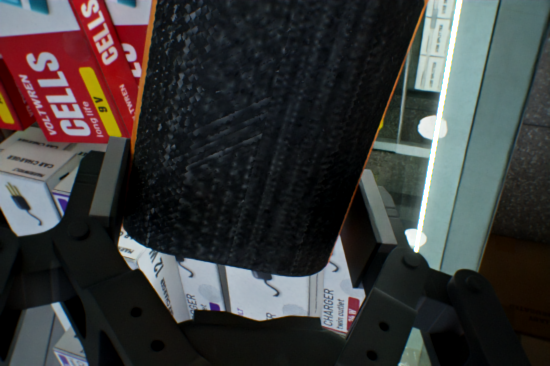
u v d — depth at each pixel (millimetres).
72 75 283
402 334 118
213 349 110
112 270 118
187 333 112
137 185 153
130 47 288
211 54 129
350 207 172
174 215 150
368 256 153
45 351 1030
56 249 121
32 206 344
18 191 339
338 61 131
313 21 126
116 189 140
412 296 134
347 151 145
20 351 1054
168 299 322
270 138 140
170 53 132
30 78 297
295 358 113
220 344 112
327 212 154
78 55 271
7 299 121
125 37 285
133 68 297
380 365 110
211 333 113
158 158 144
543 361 1117
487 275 1309
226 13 125
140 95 145
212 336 113
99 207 133
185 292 342
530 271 1309
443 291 145
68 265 117
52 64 283
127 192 159
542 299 1239
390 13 127
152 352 100
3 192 347
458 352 148
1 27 280
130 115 299
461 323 136
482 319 134
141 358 99
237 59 130
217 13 125
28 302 125
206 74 131
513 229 1391
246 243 156
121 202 147
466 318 134
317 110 137
